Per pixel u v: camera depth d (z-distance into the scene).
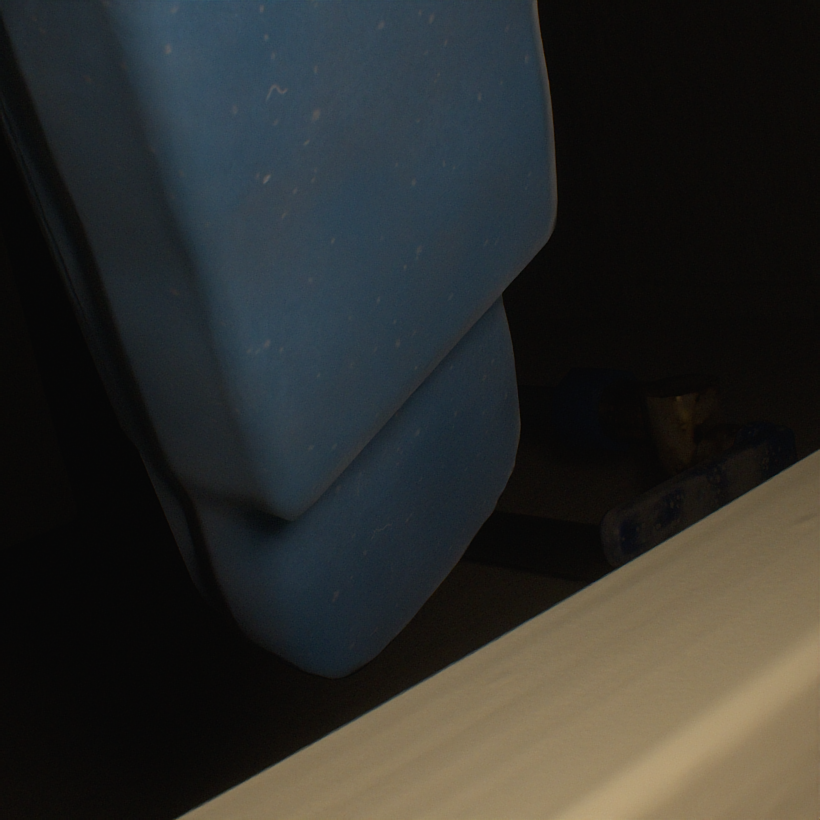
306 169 0.070
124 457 0.834
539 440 0.852
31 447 0.547
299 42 0.065
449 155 0.081
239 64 0.062
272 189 0.068
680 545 0.090
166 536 0.822
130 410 0.087
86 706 0.602
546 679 0.076
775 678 0.071
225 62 0.061
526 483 0.777
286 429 0.077
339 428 0.082
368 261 0.078
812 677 0.072
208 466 0.083
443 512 0.106
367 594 0.101
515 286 1.220
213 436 0.080
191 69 0.060
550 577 0.637
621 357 1.010
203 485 0.085
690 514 0.443
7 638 0.706
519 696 0.075
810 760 0.072
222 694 0.586
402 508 0.100
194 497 0.088
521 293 1.217
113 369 0.084
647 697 0.071
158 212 0.066
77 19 0.059
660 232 1.082
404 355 0.085
